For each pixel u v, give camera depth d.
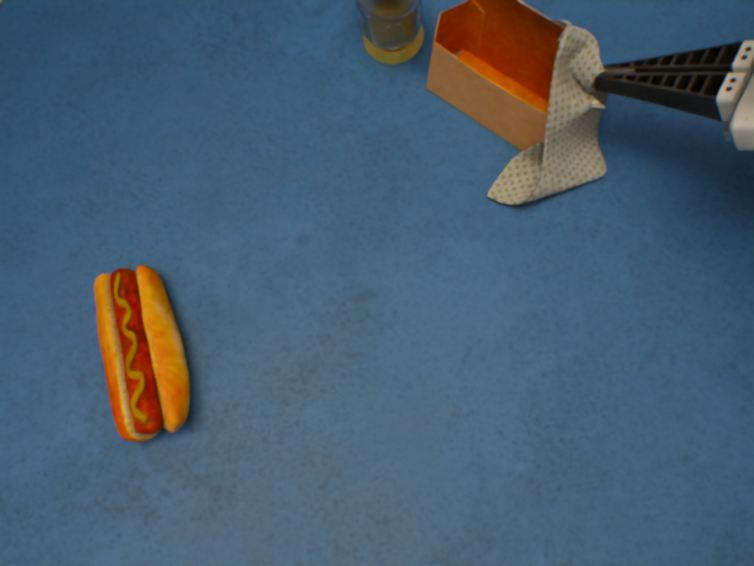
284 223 0.700
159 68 0.745
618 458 0.643
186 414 0.617
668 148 0.728
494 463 0.640
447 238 0.698
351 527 0.623
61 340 0.665
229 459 0.637
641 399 0.658
